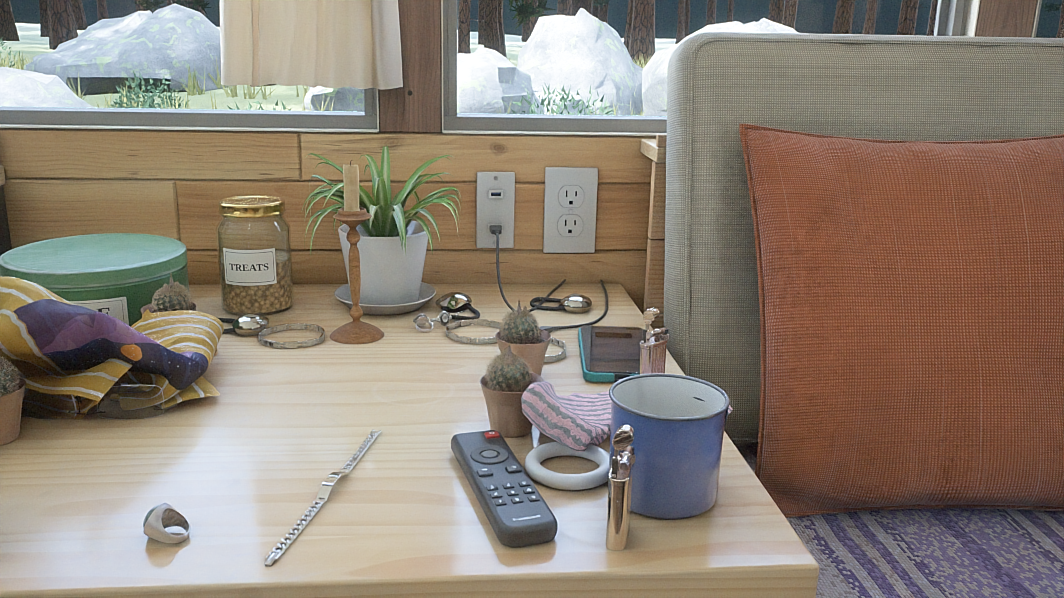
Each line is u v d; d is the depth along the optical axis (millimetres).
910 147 959
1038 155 952
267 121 1184
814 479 914
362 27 1111
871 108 1027
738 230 1027
